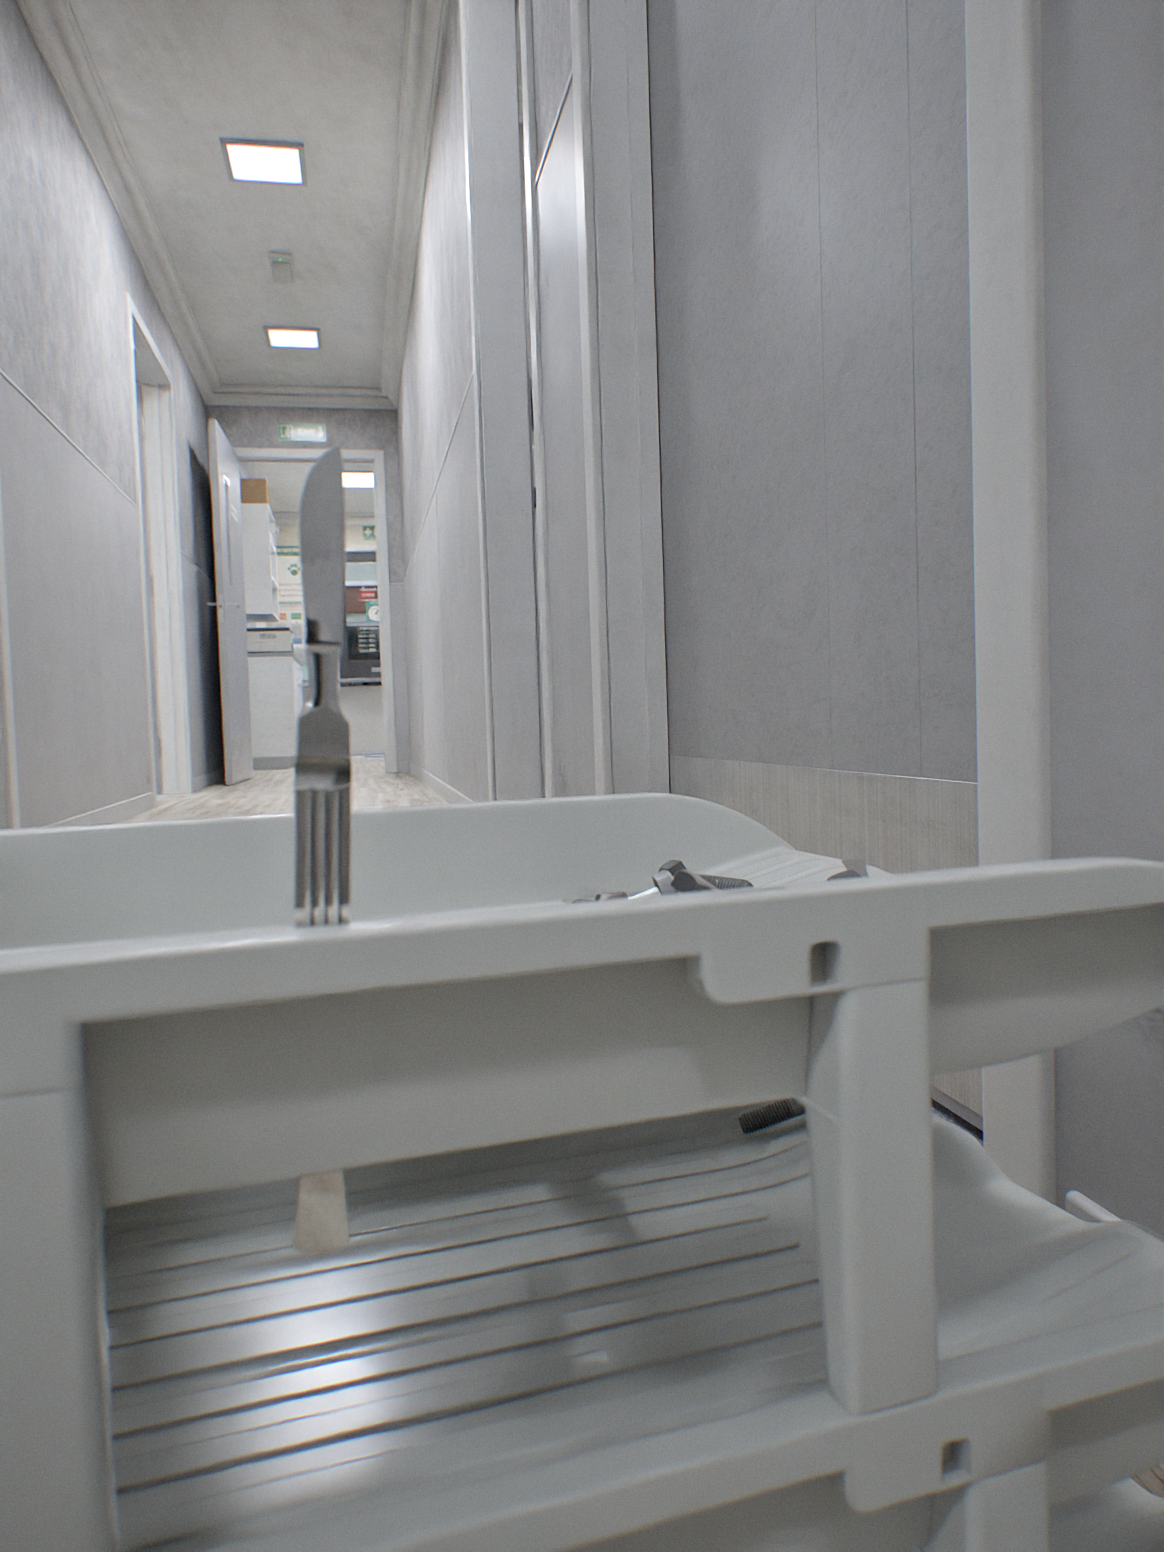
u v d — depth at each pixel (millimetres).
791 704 1086
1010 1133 583
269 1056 203
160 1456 295
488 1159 487
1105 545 502
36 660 2938
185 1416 311
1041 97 533
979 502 586
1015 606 559
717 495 1276
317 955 191
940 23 771
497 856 488
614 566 1502
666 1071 231
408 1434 302
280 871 458
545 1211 436
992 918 237
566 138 1614
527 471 2786
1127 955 267
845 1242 230
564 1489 212
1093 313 503
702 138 1275
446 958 199
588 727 1636
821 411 990
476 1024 215
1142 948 268
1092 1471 273
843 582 961
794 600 1068
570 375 1657
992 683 582
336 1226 213
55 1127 179
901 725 869
